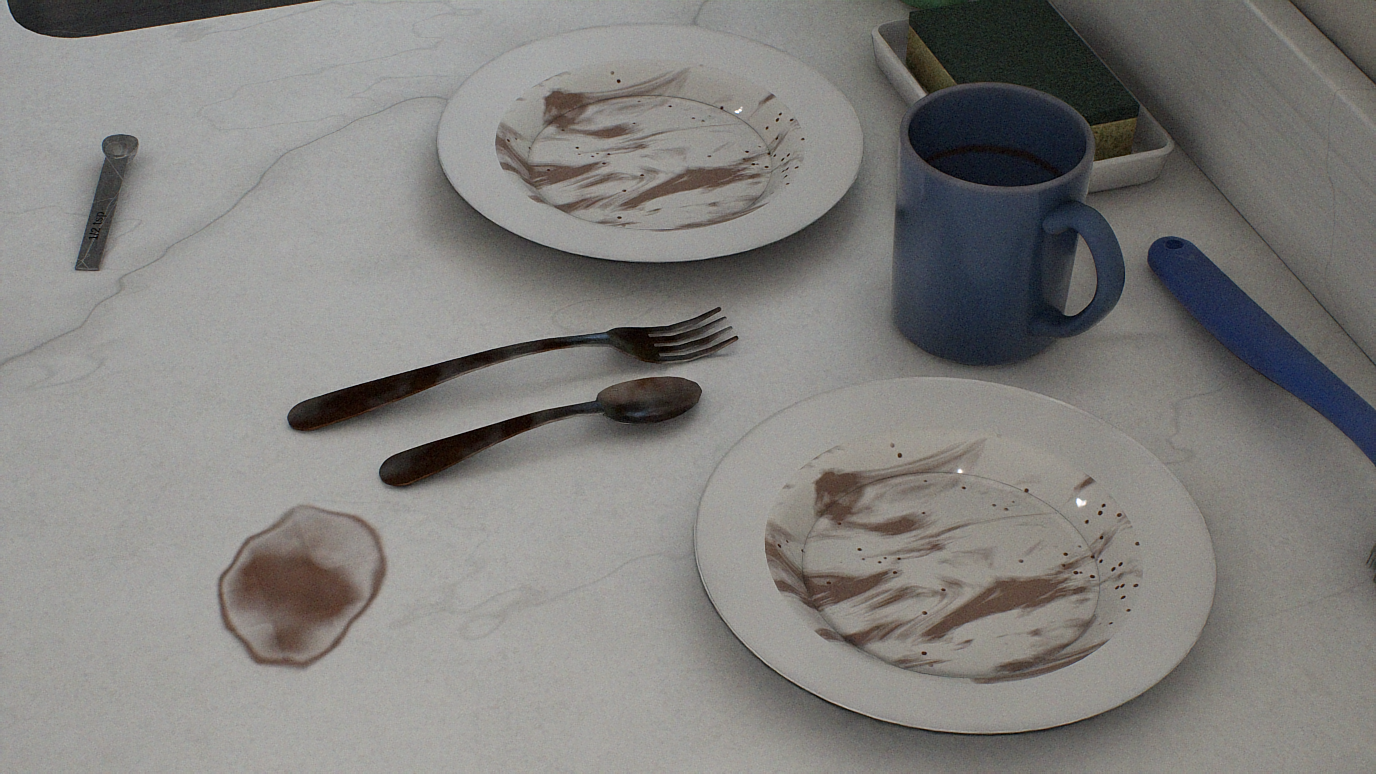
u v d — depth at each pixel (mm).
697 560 964
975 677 932
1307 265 1135
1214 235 1171
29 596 972
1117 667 928
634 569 991
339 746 916
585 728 925
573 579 986
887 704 910
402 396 1056
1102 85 1204
